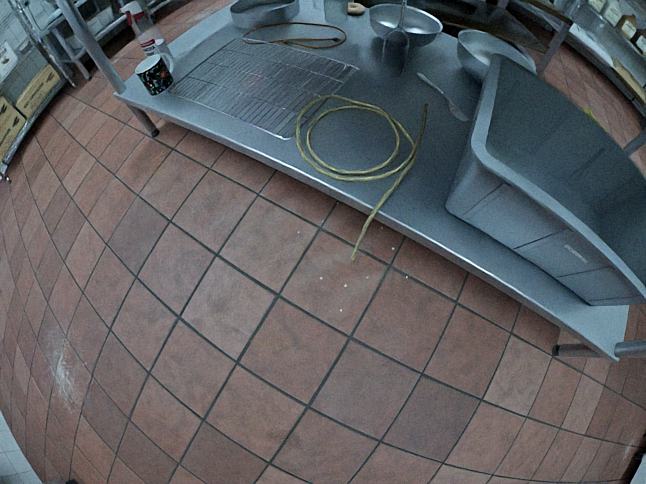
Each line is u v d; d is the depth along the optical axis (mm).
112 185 737
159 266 649
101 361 550
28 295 593
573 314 366
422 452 502
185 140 785
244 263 656
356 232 682
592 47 961
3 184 807
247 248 668
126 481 414
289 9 605
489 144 476
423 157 461
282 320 613
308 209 700
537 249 348
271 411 541
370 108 489
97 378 530
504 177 247
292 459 501
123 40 1181
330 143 468
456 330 603
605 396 488
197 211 700
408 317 615
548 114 358
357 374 574
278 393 557
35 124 968
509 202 300
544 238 309
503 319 607
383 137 474
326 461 500
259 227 685
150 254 661
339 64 549
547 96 331
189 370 565
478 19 867
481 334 597
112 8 1016
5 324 527
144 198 717
